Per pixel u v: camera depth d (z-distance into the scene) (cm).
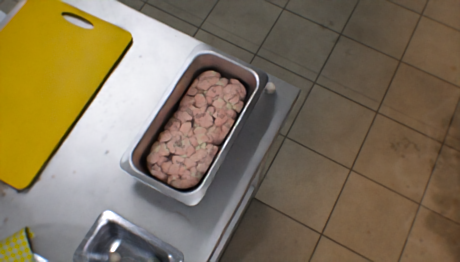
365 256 166.4
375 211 173.3
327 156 181.9
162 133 89.8
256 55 200.6
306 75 197.0
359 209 173.5
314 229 170.0
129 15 104.1
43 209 85.5
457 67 200.5
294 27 207.1
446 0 215.5
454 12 212.8
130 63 99.0
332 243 168.0
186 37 102.1
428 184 178.2
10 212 85.2
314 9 211.5
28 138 90.0
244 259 164.9
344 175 178.9
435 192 176.9
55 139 90.1
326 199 174.7
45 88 94.6
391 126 188.0
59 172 88.6
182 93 93.1
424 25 209.3
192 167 87.3
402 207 174.2
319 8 211.8
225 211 86.2
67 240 83.3
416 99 193.4
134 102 95.1
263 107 95.4
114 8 104.8
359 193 176.0
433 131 187.5
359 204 174.3
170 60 99.5
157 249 78.0
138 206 86.2
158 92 96.2
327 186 176.9
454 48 204.5
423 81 197.1
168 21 206.8
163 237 84.0
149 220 85.2
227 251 165.9
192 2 211.5
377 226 171.0
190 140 89.4
